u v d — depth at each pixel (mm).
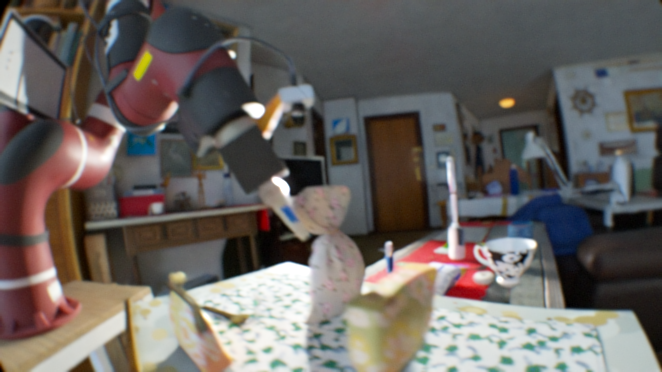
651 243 349
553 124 3669
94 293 384
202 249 1564
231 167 223
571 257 783
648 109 1632
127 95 232
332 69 2961
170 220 1152
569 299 644
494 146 5668
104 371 414
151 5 381
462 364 171
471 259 683
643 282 352
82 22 724
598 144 2273
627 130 1930
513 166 1501
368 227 4253
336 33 2158
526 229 591
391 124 4124
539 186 5230
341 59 2711
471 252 750
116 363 736
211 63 210
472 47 2376
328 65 2841
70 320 252
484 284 489
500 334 199
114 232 1140
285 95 245
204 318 184
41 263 238
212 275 1314
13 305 167
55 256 642
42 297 222
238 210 1397
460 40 2252
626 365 87
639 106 1731
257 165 228
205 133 222
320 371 191
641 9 860
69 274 677
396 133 4112
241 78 235
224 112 214
